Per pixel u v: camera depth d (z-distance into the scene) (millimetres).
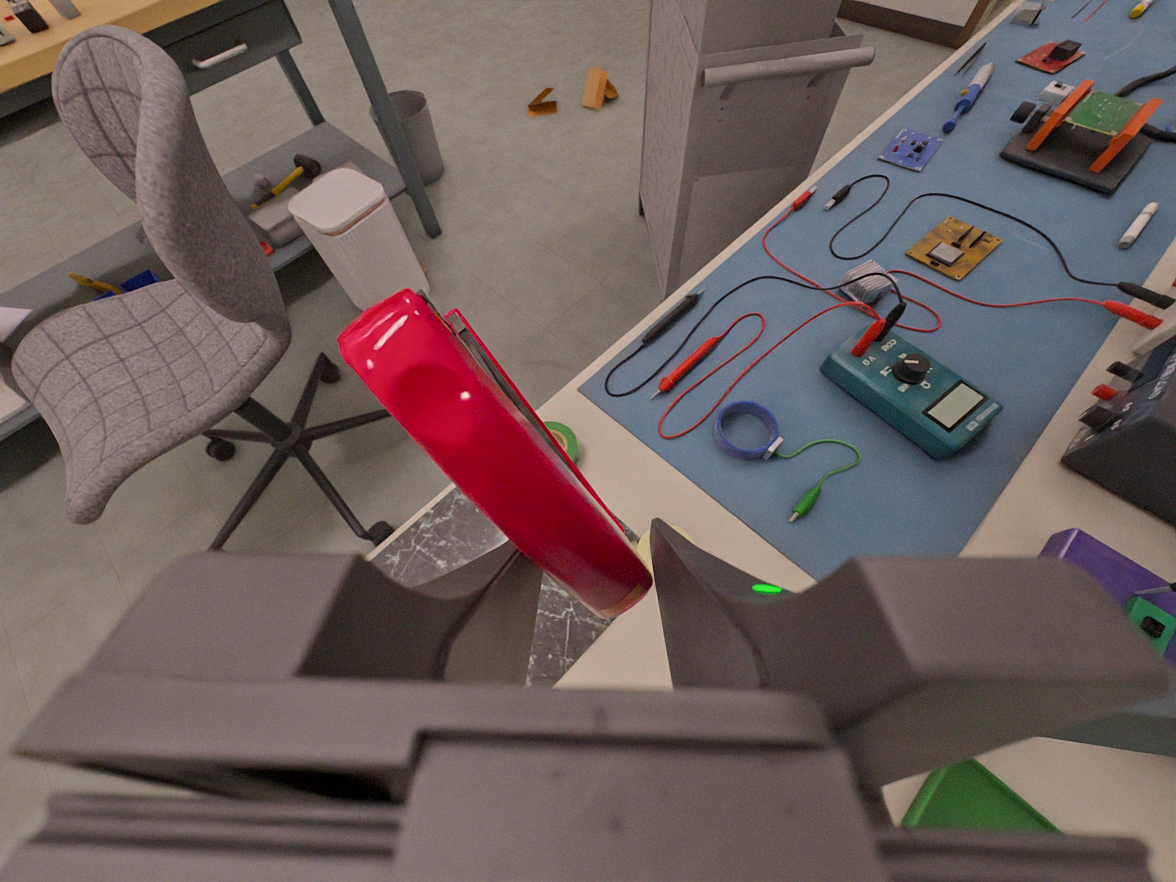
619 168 1972
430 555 442
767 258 583
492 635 87
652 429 484
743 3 830
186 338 952
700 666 91
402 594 51
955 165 634
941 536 408
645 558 404
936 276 546
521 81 2387
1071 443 428
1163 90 670
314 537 1303
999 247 558
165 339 955
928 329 512
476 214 1912
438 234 1864
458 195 1983
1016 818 317
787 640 53
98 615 1252
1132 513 405
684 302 544
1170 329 439
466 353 85
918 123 684
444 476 1357
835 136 1945
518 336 1584
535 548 103
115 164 826
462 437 82
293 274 1837
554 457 104
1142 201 573
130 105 724
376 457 1408
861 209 610
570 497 100
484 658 82
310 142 1911
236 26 1122
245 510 1212
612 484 461
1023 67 727
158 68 595
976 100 698
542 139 2125
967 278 541
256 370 865
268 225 1538
